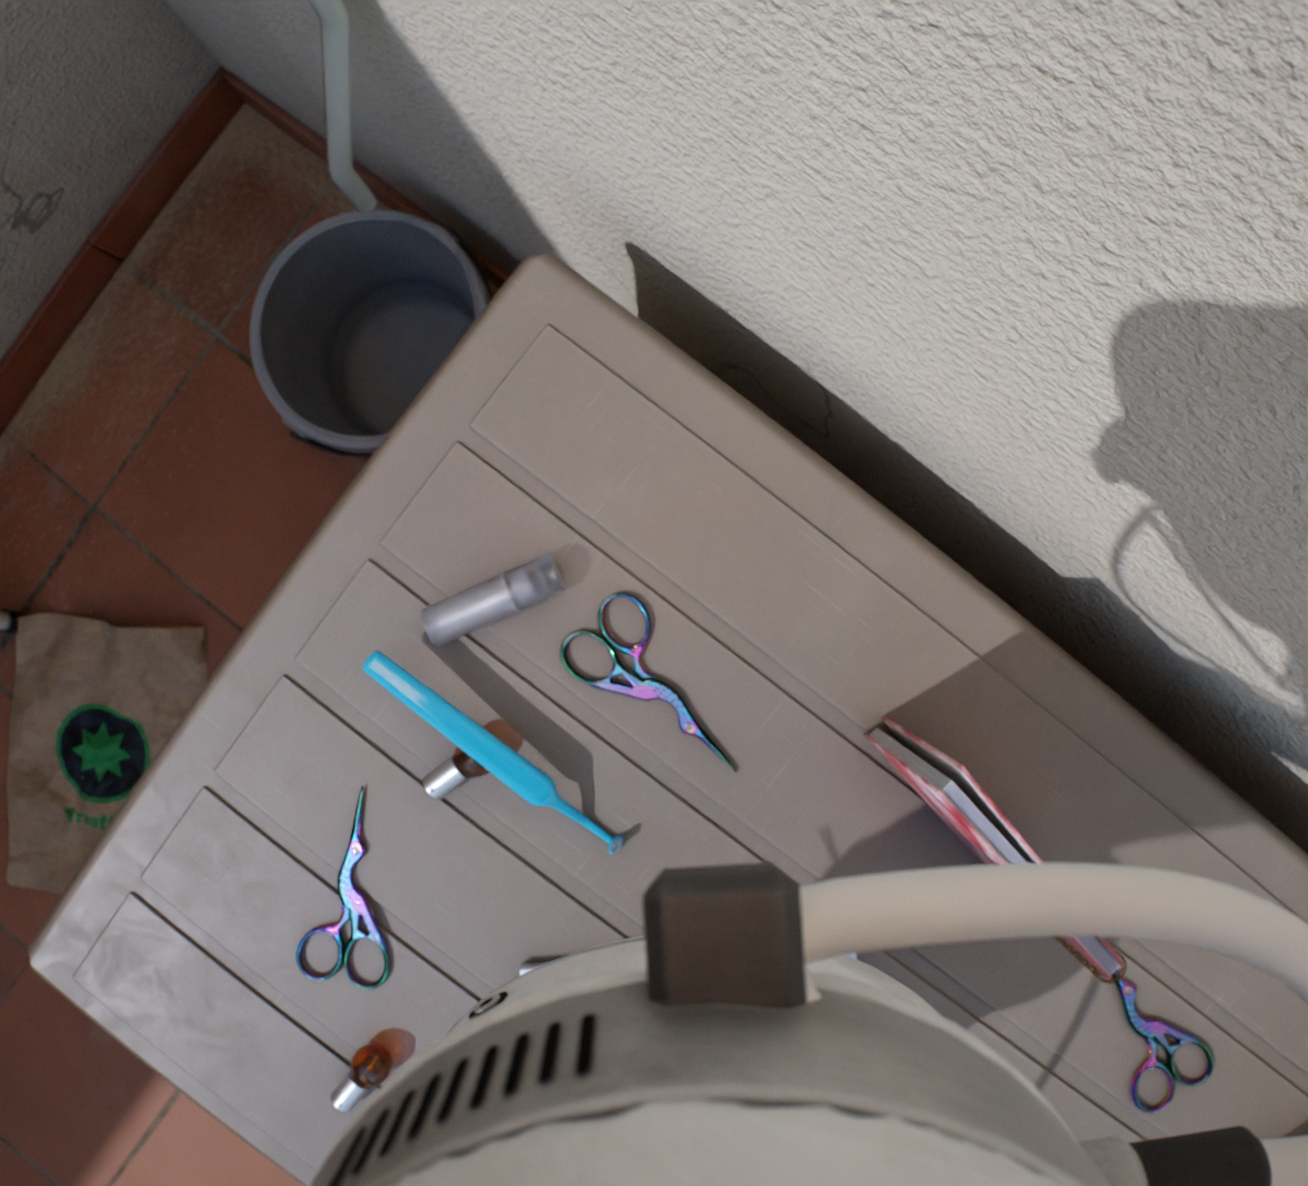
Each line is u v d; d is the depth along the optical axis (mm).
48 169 919
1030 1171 60
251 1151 1137
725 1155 55
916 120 288
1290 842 573
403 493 560
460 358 559
